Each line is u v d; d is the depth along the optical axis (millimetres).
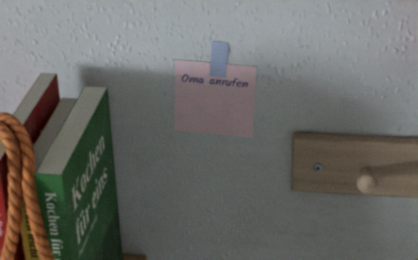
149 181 913
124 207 934
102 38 841
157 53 841
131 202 929
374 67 817
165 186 914
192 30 824
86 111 798
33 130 785
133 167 908
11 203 712
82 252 780
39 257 759
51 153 737
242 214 918
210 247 944
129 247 959
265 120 860
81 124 778
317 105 844
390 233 904
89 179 791
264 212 913
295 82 836
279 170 886
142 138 889
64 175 716
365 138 845
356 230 908
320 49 816
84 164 772
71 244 745
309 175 865
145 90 862
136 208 932
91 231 806
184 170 901
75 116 790
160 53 840
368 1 787
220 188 906
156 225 940
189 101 860
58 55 856
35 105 788
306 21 805
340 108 843
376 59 813
